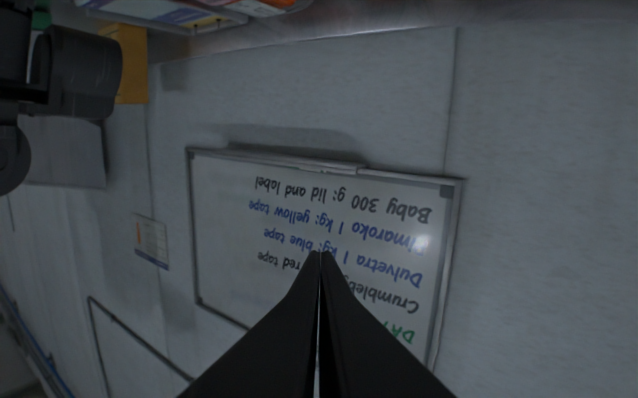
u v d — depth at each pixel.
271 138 0.962
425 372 0.052
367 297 0.863
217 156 1.106
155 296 1.569
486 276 0.687
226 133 1.068
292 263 0.996
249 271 1.118
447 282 0.723
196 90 1.117
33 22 0.753
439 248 0.730
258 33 0.859
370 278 0.847
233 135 1.051
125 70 0.998
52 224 2.424
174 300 1.465
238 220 1.103
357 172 0.802
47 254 2.694
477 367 0.730
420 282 0.770
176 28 0.941
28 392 4.660
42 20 0.769
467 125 0.657
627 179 0.515
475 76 0.631
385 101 0.746
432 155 0.708
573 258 0.586
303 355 0.056
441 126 0.687
